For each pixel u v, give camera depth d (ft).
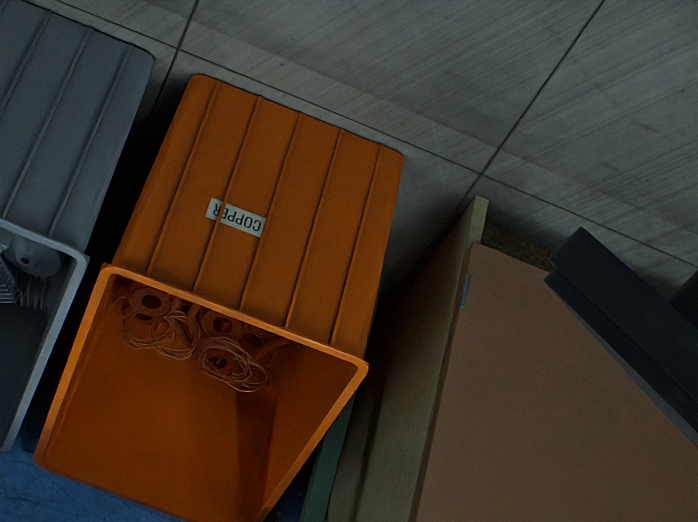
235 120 5.955
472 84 5.777
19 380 6.812
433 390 5.714
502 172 6.125
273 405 7.159
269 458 6.809
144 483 6.758
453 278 6.091
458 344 5.747
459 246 6.202
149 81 6.154
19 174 5.460
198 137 5.829
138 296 6.574
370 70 5.836
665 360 0.475
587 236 0.527
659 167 5.900
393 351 6.662
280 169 5.892
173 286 5.397
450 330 5.854
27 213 5.383
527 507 5.470
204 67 6.018
